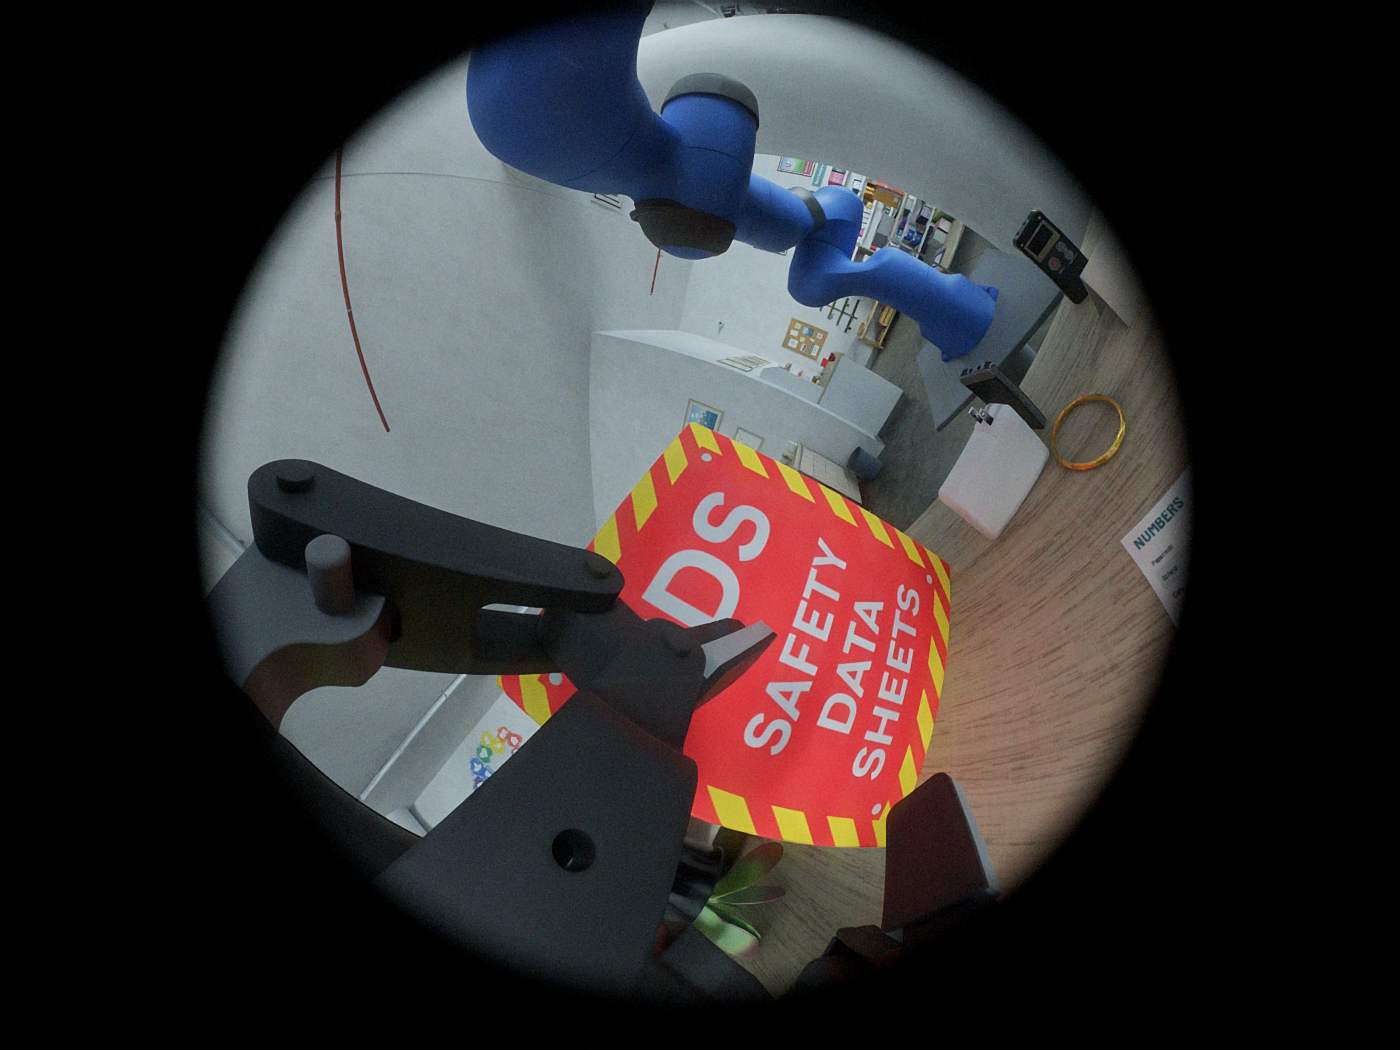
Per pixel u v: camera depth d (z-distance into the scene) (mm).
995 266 130
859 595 149
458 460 2037
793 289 349
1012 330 130
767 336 4176
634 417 3483
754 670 122
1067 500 56
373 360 793
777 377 2502
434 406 1526
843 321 3361
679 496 178
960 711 81
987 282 161
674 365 2757
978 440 113
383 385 967
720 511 174
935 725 92
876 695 111
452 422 1790
